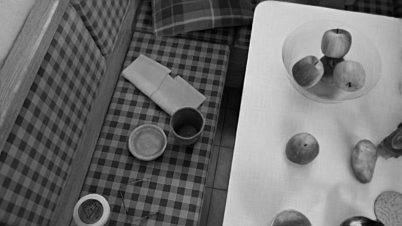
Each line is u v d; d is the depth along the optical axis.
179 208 1.110
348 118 0.921
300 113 0.928
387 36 1.036
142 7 1.471
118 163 1.175
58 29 0.961
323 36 0.911
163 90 1.287
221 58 1.356
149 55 1.364
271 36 1.038
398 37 1.034
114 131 1.226
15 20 0.851
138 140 1.201
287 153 0.851
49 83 0.941
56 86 0.972
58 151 1.012
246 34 1.406
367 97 0.948
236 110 1.776
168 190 1.135
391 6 1.469
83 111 1.122
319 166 0.865
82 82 1.100
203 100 1.271
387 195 0.828
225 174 1.632
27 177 0.893
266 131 0.906
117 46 1.429
